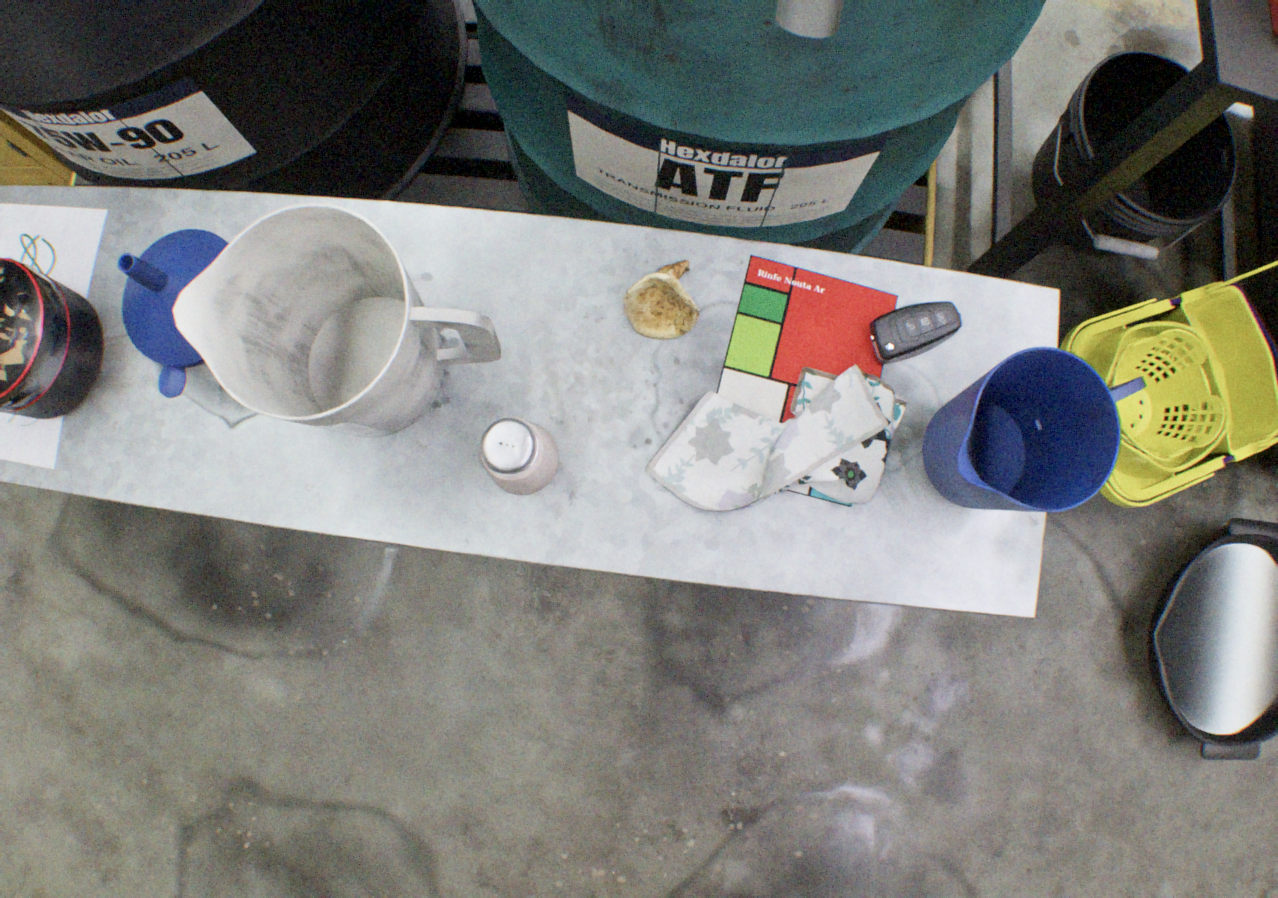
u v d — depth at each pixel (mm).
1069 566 1529
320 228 685
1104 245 1430
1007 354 847
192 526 1529
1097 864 1486
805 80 724
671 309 831
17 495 1531
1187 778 1498
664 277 797
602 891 1484
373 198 1383
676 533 833
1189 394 1248
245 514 833
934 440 792
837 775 1501
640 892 1484
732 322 848
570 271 851
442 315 651
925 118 828
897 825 1494
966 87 824
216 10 814
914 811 1496
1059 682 1513
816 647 1518
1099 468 692
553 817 1494
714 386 843
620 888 1485
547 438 790
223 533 1528
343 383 838
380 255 720
